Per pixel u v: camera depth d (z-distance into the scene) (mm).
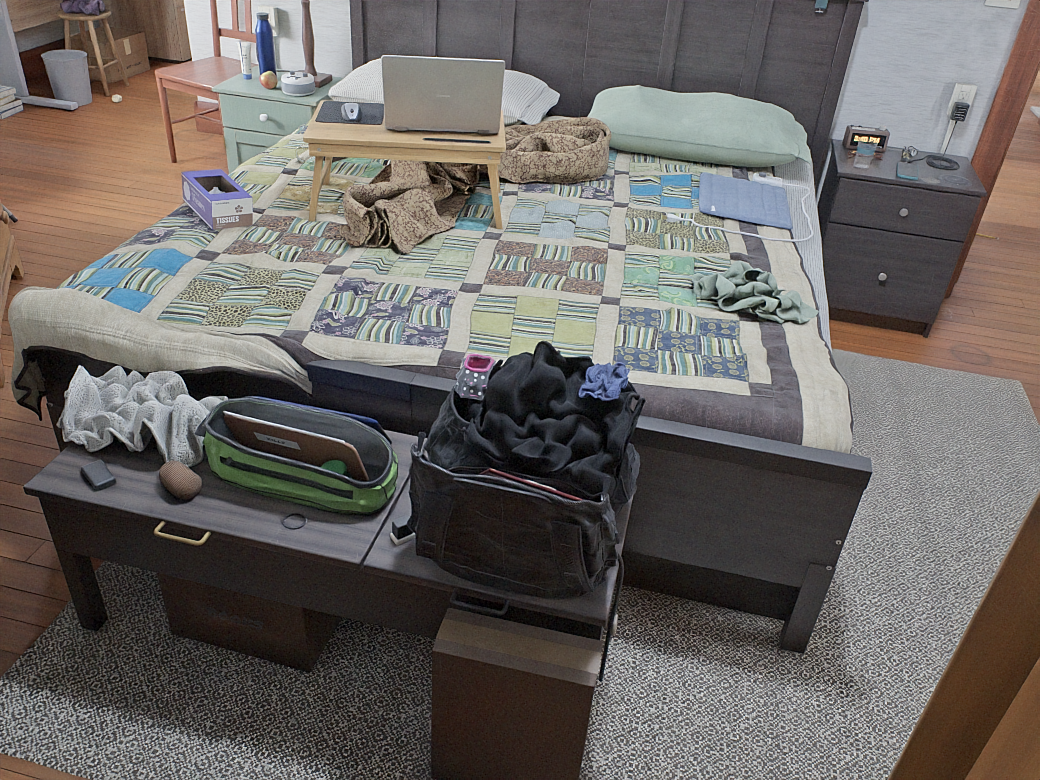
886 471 2765
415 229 2490
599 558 1547
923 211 3225
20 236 3736
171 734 1858
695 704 2004
